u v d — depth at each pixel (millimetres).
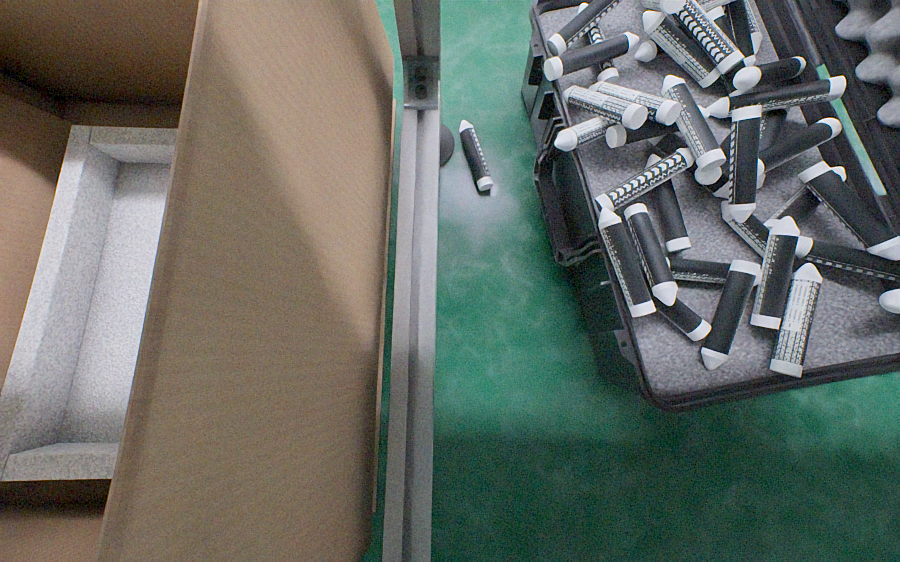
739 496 490
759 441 503
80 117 586
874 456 500
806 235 428
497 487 493
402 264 381
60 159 527
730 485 492
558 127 440
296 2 242
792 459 499
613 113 397
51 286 456
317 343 268
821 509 487
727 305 381
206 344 164
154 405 140
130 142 494
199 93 163
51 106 572
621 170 445
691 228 430
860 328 406
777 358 379
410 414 363
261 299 204
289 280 233
